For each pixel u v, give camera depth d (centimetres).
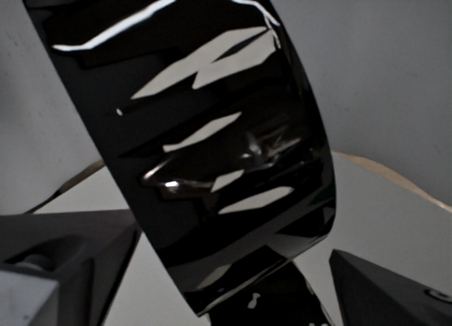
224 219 8.4
